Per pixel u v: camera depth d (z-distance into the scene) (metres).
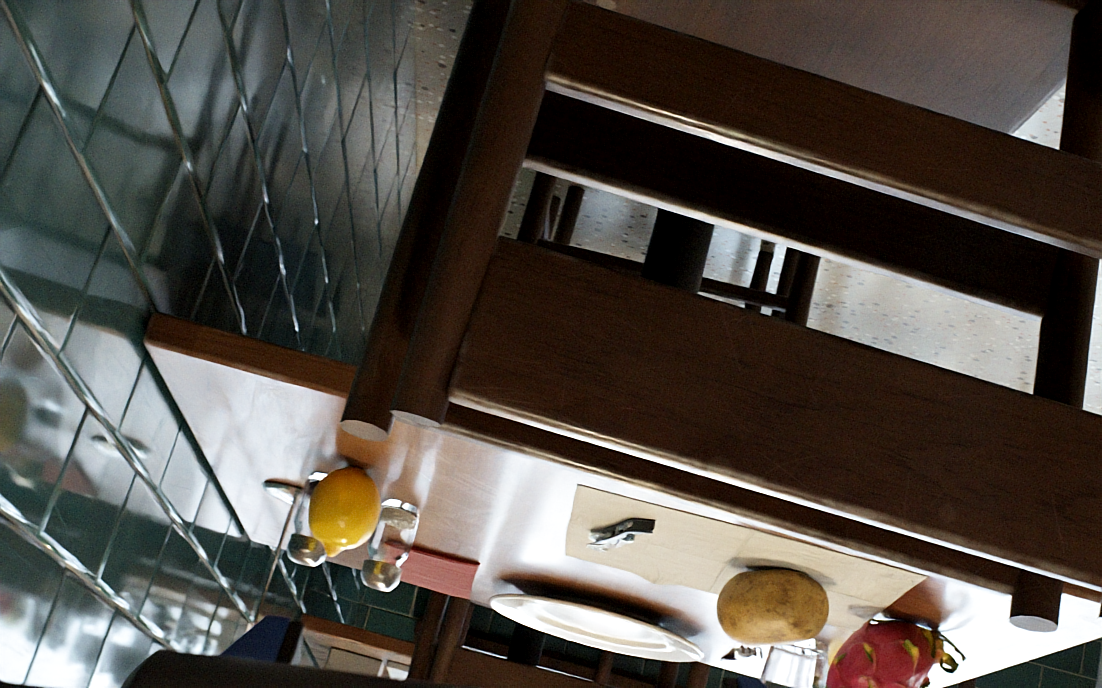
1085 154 0.938
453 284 0.756
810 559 1.289
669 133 0.897
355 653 2.841
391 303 0.820
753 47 1.131
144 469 1.327
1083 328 0.889
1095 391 2.800
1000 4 1.007
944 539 0.764
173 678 0.109
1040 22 1.014
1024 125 2.024
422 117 2.451
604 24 0.799
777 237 0.892
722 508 0.819
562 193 2.584
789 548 1.270
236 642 0.201
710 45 0.805
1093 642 4.118
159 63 1.058
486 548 1.600
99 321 1.082
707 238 1.668
